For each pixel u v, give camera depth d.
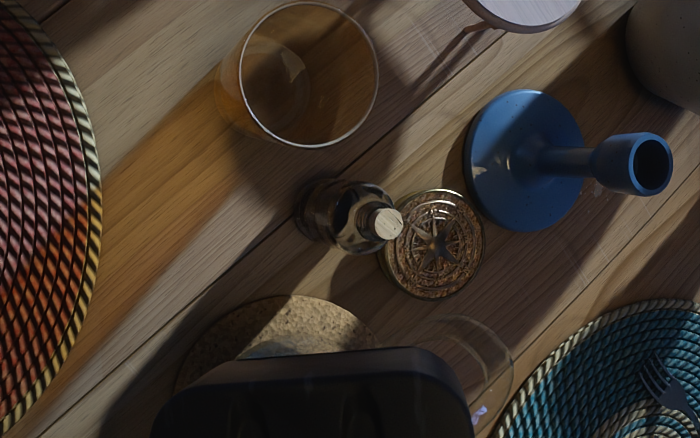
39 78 0.423
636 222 0.575
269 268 0.483
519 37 0.530
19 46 0.418
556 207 0.537
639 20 0.529
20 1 0.421
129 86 0.447
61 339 0.440
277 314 0.480
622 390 0.577
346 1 0.487
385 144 0.502
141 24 0.446
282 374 0.116
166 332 0.464
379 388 0.110
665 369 0.586
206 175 0.466
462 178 0.522
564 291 0.557
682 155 0.587
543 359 0.555
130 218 0.453
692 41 0.469
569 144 0.536
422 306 0.520
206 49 0.460
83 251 0.439
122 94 0.446
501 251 0.537
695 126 0.590
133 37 0.445
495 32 0.523
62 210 0.435
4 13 0.413
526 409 0.547
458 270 0.508
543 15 0.462
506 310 0.542
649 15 0.510
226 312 0.476
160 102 0.453
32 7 0.424
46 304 0.434
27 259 0.428
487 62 0.523
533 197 0.527
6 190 0.422
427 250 0.499
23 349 0.431
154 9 0.448
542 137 0.520
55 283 0.436
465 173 0.518
